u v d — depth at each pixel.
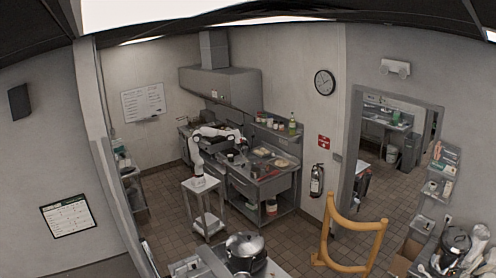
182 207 4.415
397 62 2.006
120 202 1.568
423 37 1.739
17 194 1.388
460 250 1.383
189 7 0.855
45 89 1.382
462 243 1.420
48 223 1.592
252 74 3.823
